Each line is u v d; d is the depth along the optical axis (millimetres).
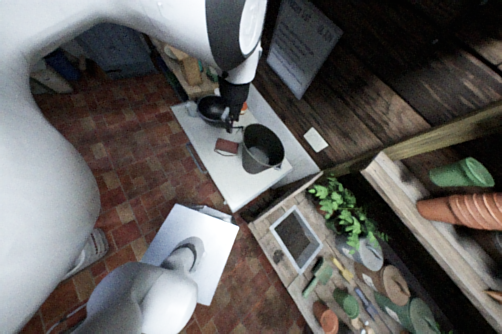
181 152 1560
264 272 1315
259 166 562
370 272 605
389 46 342
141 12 98
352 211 695
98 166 1288
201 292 560
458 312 528
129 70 1681
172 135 1612
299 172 981
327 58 471
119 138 1438
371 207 562
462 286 313
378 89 401
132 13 102
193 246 528
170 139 1586
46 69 1241
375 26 345
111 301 213
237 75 204
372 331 521
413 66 327
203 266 595
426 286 589
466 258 340
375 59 375
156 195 1325
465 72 276
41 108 1348
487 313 298
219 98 825
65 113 1391
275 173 842
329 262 664
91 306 231
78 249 53
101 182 1246
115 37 1393
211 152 782
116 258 1078
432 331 518
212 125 782
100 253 1004
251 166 623
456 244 350
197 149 766
